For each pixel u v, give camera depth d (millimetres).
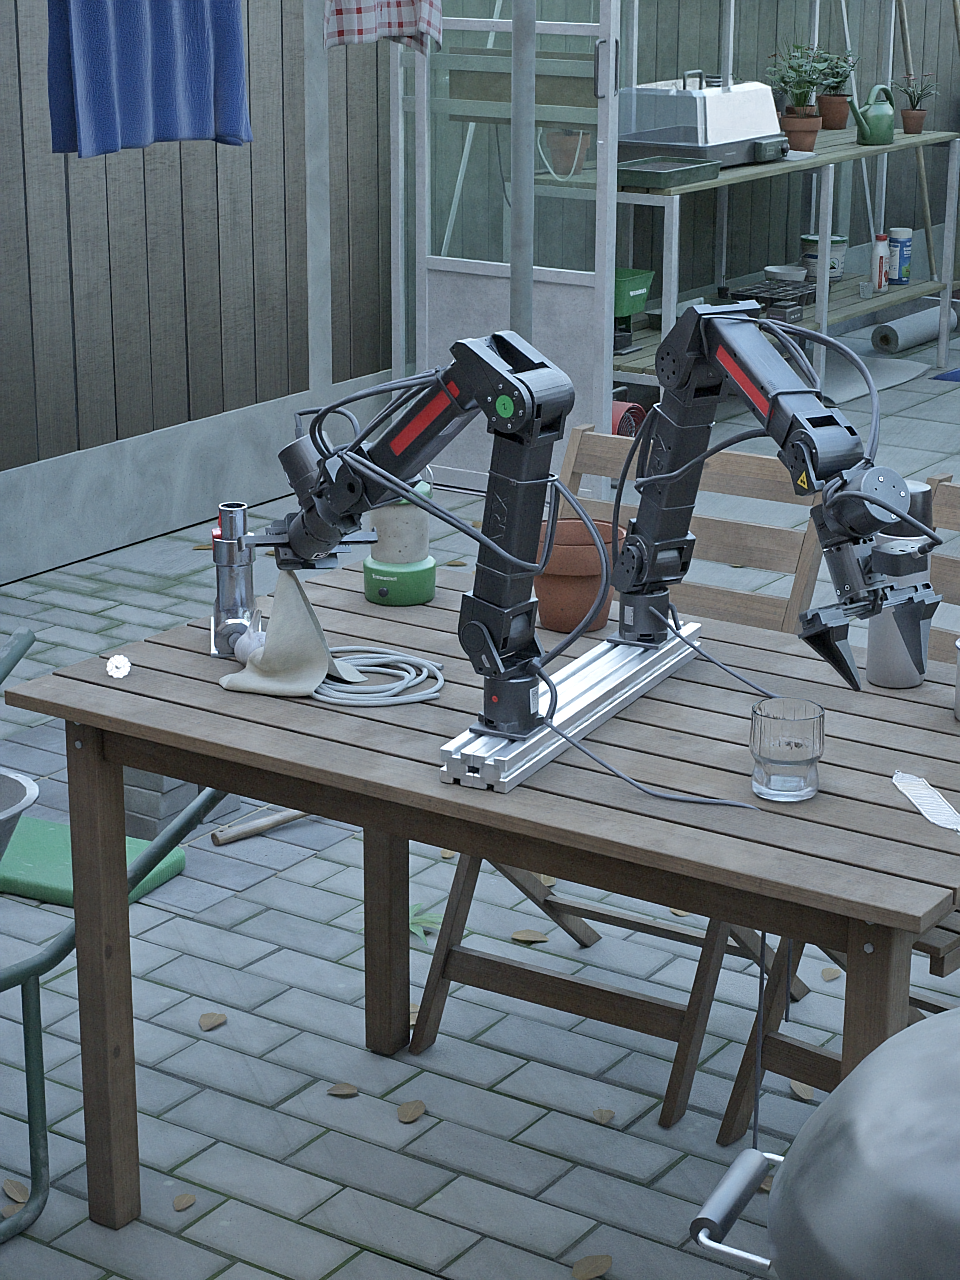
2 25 5770
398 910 3611
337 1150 3397
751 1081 3423
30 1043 3181
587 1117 3492
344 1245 3162
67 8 3489
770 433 2716
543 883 4277
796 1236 1664
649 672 2998
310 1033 3739
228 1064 3638
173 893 4247
